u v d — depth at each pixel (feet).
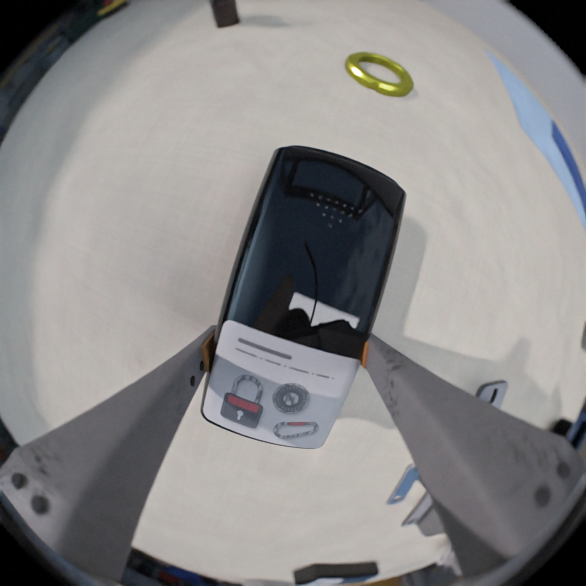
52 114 0.252
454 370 0.362
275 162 0.231
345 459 0.371
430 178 0.329
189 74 0.291
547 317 0.367
